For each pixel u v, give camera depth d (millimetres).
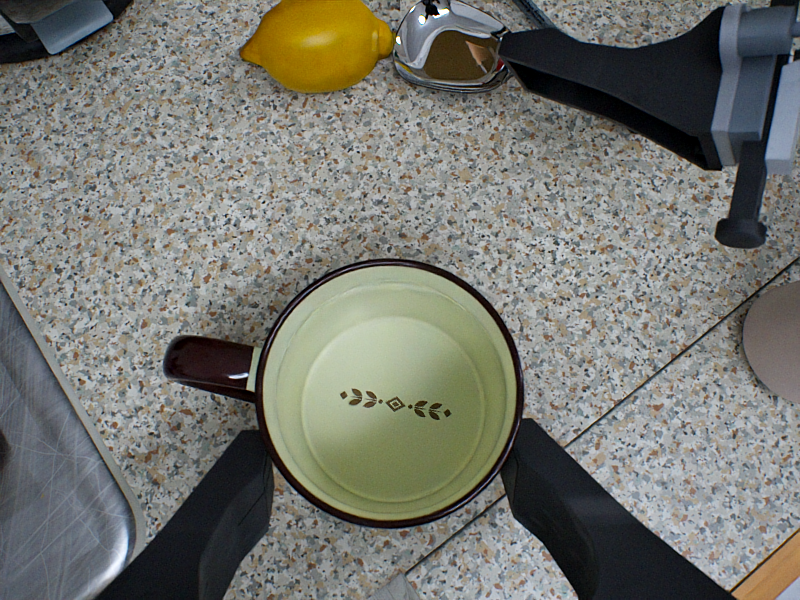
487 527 265
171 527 163
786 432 275
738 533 264
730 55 167
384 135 314
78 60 325
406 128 315
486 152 311
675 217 302
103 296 291
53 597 253
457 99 319
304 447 255
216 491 175
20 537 261
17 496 265
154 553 155
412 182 307
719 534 264
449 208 303
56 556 259
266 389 195
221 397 279
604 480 270
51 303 290
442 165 309
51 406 274
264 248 298
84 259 296
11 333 282
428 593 258
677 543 263
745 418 277
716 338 287
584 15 333
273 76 293
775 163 168
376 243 298
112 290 292
